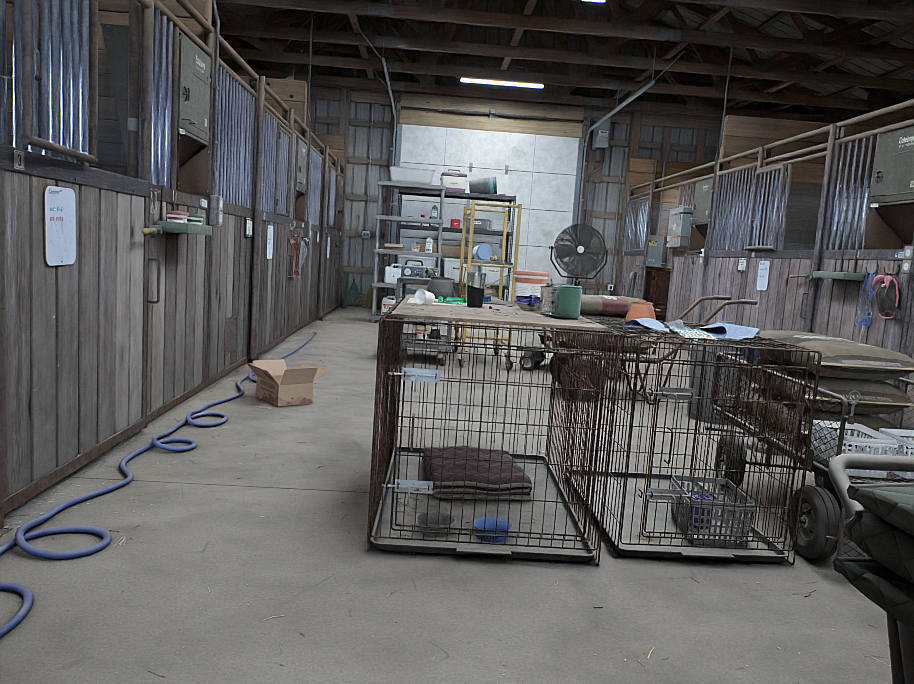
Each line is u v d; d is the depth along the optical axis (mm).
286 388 4397
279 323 6840
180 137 4142
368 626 1903
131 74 3355
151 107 3397
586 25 8091
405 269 6334
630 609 2098
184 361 4321
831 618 2128
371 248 12258
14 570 2077
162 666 1665
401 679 1678
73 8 2534
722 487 3326
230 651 1744
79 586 2010
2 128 2258
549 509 2849
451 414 4488
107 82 4488
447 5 9161
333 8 7951
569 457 2972
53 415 2668
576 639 1910
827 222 6005
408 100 11803
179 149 4267
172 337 4079
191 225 3746
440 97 11819
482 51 9250
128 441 3433
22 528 2263
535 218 12080
